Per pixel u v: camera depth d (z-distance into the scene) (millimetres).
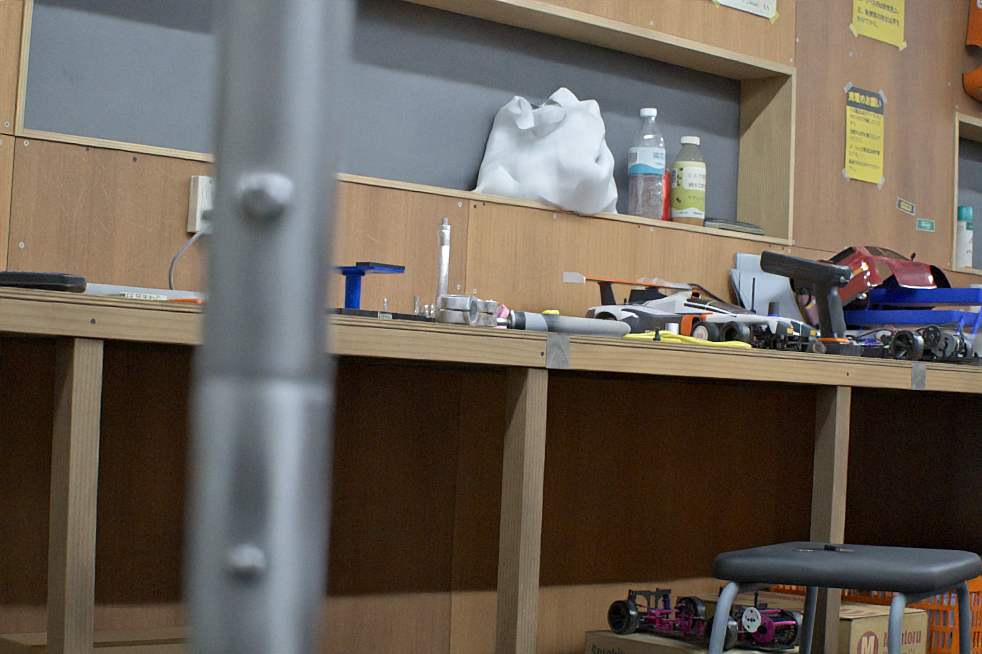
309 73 450
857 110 4226
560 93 3637
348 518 3196
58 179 2807
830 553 2792
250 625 440
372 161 3424
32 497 2769
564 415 3560
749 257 3933
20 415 2757
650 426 3728
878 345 3583
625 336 2941
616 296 3662
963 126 4613
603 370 2736
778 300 3944
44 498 2784
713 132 4091
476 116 3603
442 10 3545
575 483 3579
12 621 2738
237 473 442
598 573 3622
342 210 3193
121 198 2886
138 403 2905
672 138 3997
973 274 4569
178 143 3130
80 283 2241
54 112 2961
